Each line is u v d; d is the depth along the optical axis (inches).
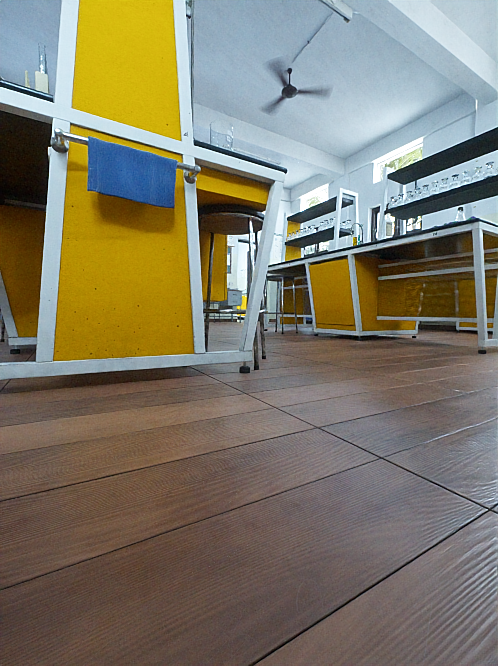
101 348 36.62
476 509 14.57
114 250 36.85
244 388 37.23
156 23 38.09
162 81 38.76
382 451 20.58
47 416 26.33
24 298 63.35
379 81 177.31
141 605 9.55
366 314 109.96
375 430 24.31
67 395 32.91
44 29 147.87
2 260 61.29
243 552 11.73
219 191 44.99
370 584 10.43
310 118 211.84
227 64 166.93
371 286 110.63
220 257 64.89
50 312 33.65
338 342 100.67
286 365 54.28
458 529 13.23
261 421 25.95
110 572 10.73
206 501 14.85
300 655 8.22
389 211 110.02
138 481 16.50
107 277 36.60
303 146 243.53
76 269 34.95
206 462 18.70
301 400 32.47
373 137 233.27
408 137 216.79
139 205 38.04
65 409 28.26
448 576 10.79
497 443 22.19
